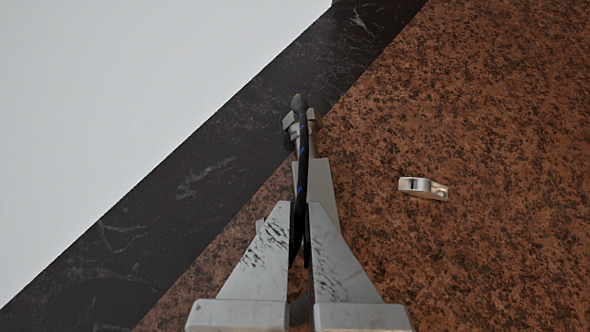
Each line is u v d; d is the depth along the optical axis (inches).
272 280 4.29
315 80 11.68
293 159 10.25
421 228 9.43
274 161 10.24
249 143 10.49
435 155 10.48
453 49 12.50
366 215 9.55
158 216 9.37
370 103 11.28
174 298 8.42
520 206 9.83
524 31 13.05
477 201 9.85
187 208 9.50
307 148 6.48
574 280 8.95
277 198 9.68
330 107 11.20
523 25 13.20
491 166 10.38
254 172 10.06
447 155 10.50
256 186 9.86
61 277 8.58
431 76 11.89
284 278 4.33
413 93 11.53
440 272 8.92
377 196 9.81
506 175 10.26
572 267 9.10
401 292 8.67
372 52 12.35
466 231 9.44
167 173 9.95
